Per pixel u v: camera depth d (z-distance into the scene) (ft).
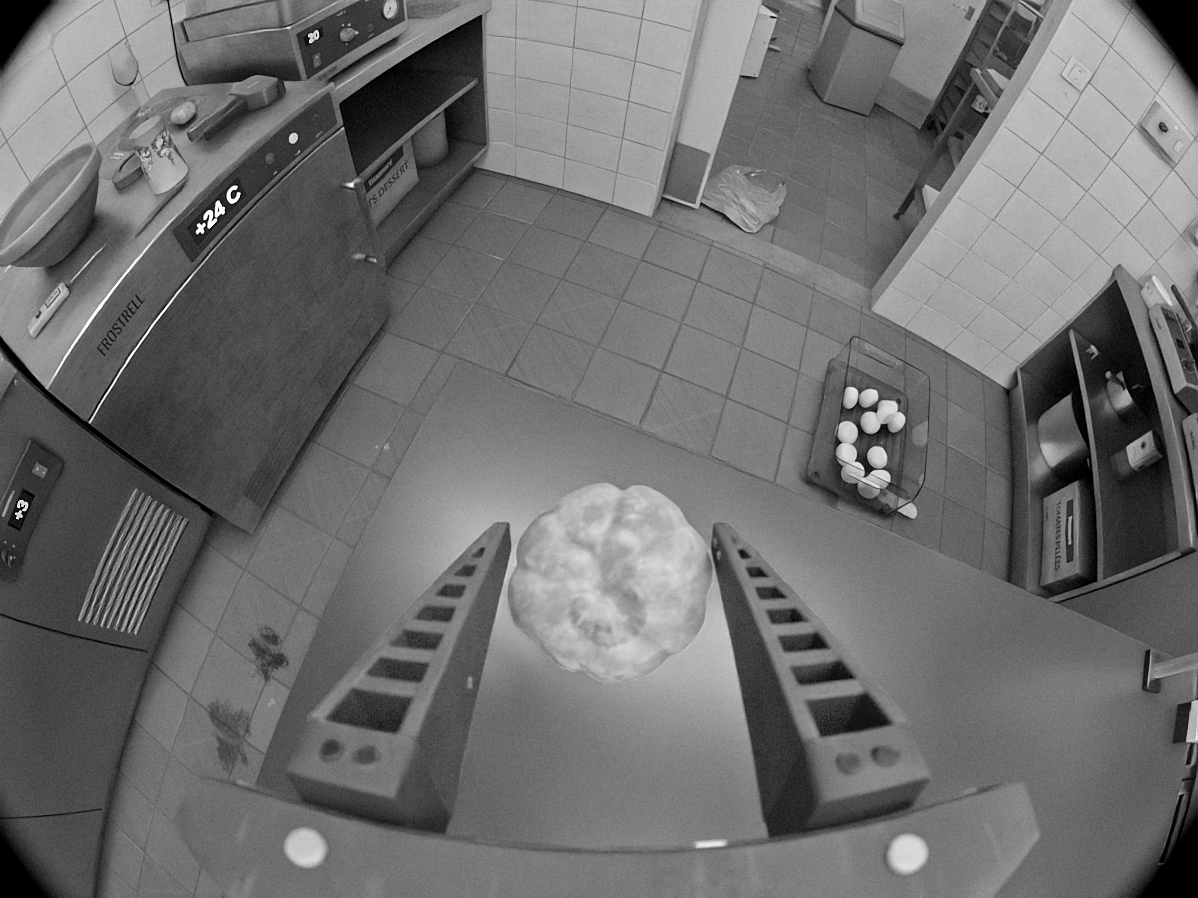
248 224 2.417
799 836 0.166
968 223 4.065
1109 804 0.985
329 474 4.286
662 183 5.651
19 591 1.629
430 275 5.286
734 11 3.613
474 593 0.379
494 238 5.578
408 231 5.364
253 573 3.845
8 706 1.413
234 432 3.032
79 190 1.511
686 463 1.450
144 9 1.841
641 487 0.502
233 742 3.207
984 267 4.371
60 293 1.570
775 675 0.285
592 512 0.467
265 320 2.947
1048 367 4.797
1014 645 1.287
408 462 1.375
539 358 4.954
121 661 2.666
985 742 1.149
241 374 2.910
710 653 1.241
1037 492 4.359
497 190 5.948
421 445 1.399
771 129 7.340
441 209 5.738
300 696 1.088
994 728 1.168
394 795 0.201
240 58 2.471
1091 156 2.586
